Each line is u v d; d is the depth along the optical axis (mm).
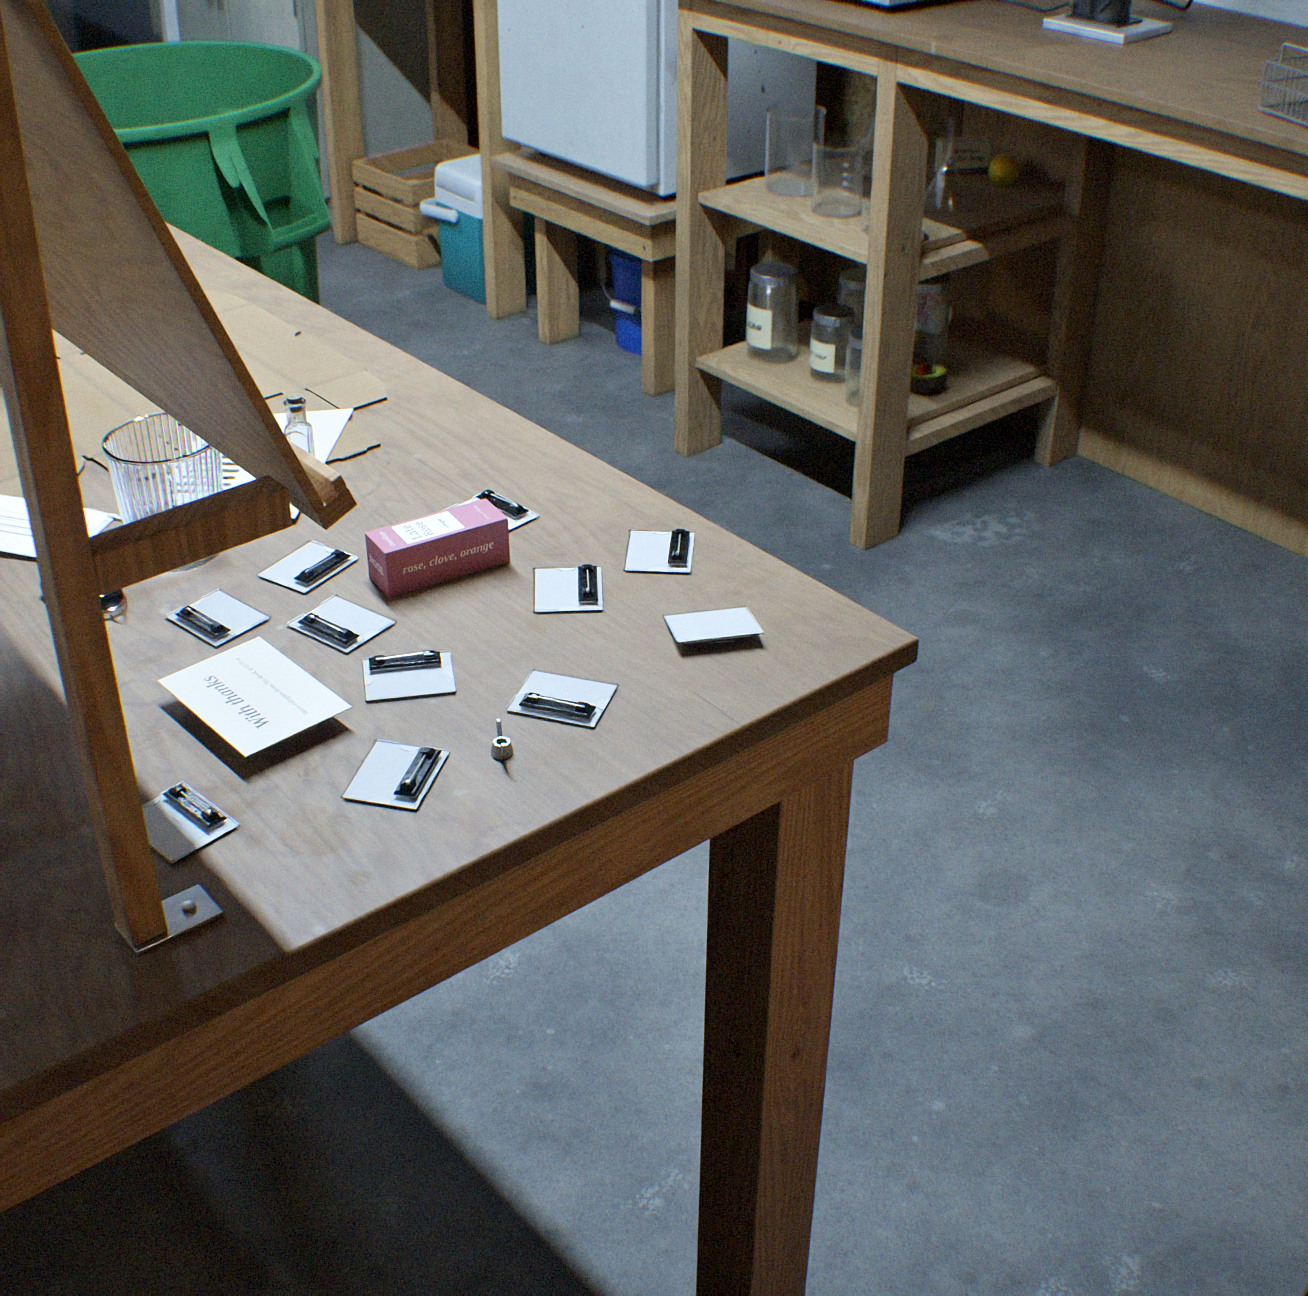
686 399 3234
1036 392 3129
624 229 3349
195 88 3048
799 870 1151
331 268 4224
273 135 2657
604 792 949
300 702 1002
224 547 775
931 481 3207
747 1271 1368
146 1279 1700
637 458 3293
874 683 1088
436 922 914
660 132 3204
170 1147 1852
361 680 1045
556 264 3690
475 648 1075
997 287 3315
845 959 2110
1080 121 2300
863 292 3742
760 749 1038
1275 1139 1844
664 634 1088
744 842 1152
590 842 970
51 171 745
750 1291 1378
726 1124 1308
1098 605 2823
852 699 1080
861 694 1084
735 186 3061
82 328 937
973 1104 1903
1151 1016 2014
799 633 1088
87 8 5246
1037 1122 1877
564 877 968
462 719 1010
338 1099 1916
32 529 724
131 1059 799
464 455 1308
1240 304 2884
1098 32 2449
